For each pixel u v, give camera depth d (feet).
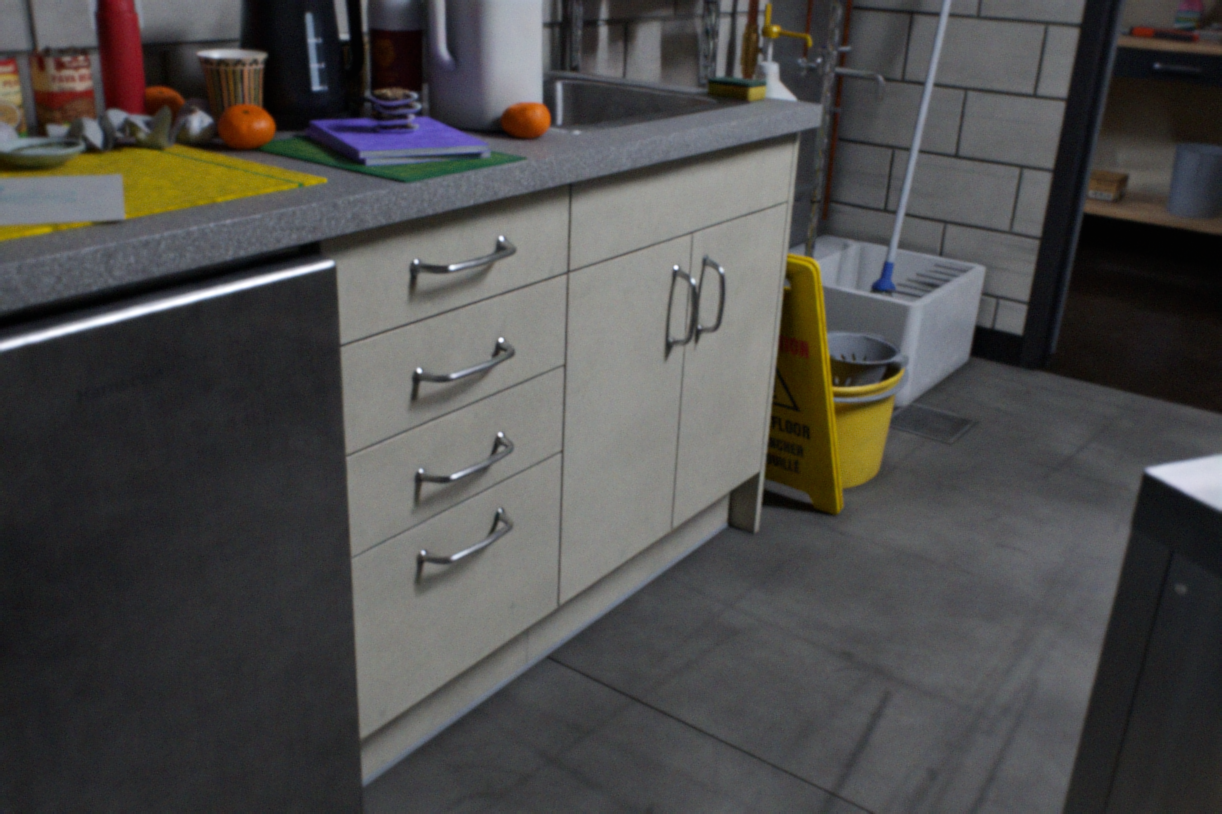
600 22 8.385
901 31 11.344
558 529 6.030
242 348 3.892
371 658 5.064
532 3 5.444
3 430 3.279
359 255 4.393
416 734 5.838
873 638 6.965
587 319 5.749
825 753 5.962
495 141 5.284
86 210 3.703
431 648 5.401
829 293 10.487
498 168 4.716
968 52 11.019
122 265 3.449
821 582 7.546
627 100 7.266
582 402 5.905
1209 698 2.309
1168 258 16.023
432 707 5.890
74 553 3.569
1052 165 10.860
